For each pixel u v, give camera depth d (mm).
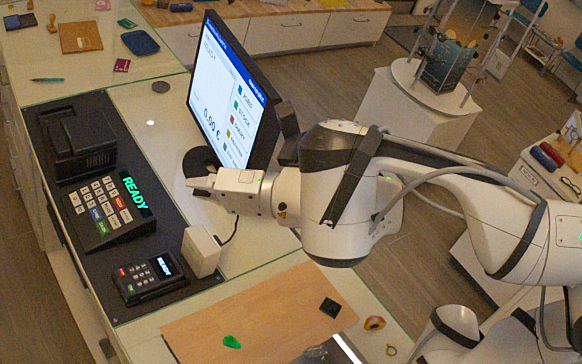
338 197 559
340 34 4078
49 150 1184
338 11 3838
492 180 522
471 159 557
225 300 1146
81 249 1118
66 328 1848
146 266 1103
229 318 1115
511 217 512
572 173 2219
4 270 1916
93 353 1714
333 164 551
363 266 2599
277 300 1190
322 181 562
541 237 500
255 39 3513
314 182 569
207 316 1100
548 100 5211
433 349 774
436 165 536
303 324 1162
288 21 3582
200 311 1104
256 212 746
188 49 3185
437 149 527
